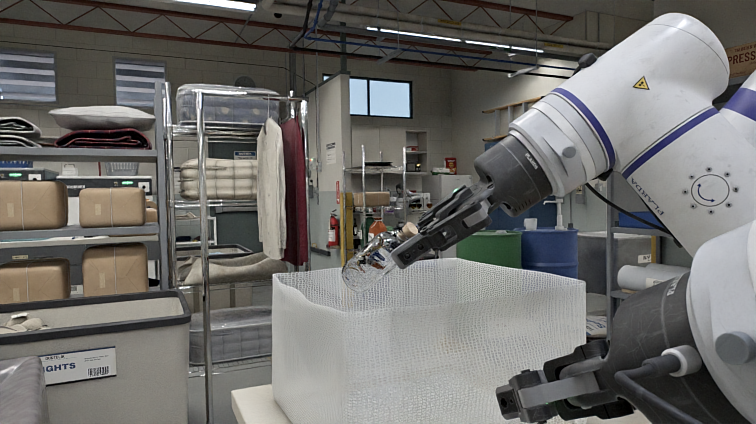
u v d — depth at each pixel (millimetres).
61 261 2414
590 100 480
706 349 196
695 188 449
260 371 3408
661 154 463
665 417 228
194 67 6630
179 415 1902
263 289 6402
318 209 5949
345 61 5178
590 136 478
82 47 6097
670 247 3247
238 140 7002
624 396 240
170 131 2405
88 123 2324
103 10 5264
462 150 8049
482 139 7381
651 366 197
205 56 6682
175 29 6128
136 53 6311
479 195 498
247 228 7091
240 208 6978
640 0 5437
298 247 2188
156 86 2374
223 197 2566
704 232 453
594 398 250
